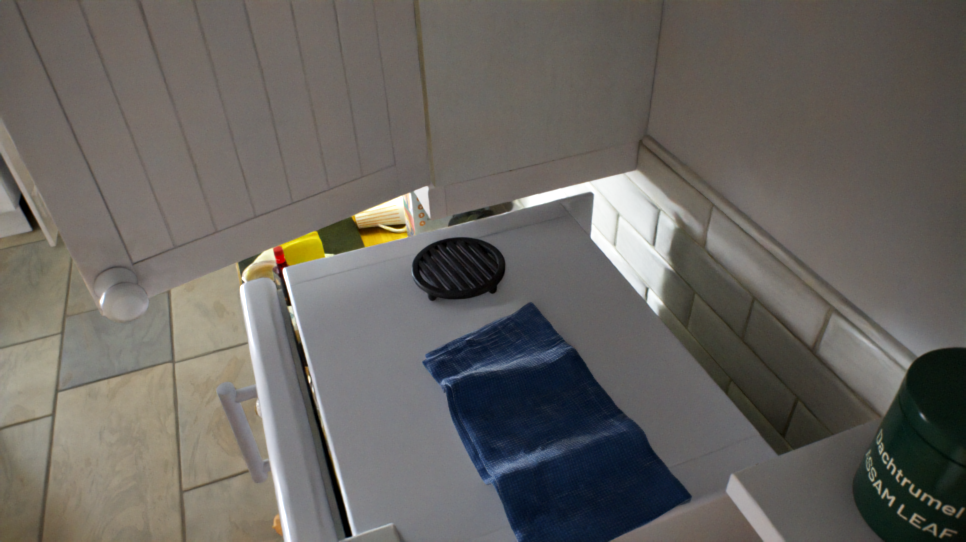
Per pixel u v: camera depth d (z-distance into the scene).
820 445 0.503
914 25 0.545
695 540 0.636
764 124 0.732
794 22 0.659
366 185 0.827
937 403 0.392
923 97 0.554
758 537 0.684
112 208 0.668
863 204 0.637
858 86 0.609
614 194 1.068
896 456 0.415
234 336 2.836
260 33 0.665
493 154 0.884
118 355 2.780
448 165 0.870
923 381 0.405
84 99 0.606
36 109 0.588
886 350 0.642
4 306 3.039
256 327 0.789
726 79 0.771
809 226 0.708
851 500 0.469
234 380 2.652
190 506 2.243
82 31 0.579
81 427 2.509
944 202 0.560
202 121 0.675
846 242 0.667
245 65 0.672
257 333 0.781
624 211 1.052
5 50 0.555
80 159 0.628
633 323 0.765
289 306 1.393
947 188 0.554
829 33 0.624
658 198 0.950
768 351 0.809
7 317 2.983
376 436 0.662
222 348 2.788
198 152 0.689
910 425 0.401
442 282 0.831
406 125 0.817
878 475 0.435
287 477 0.635
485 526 0.586
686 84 0.841
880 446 0.433
